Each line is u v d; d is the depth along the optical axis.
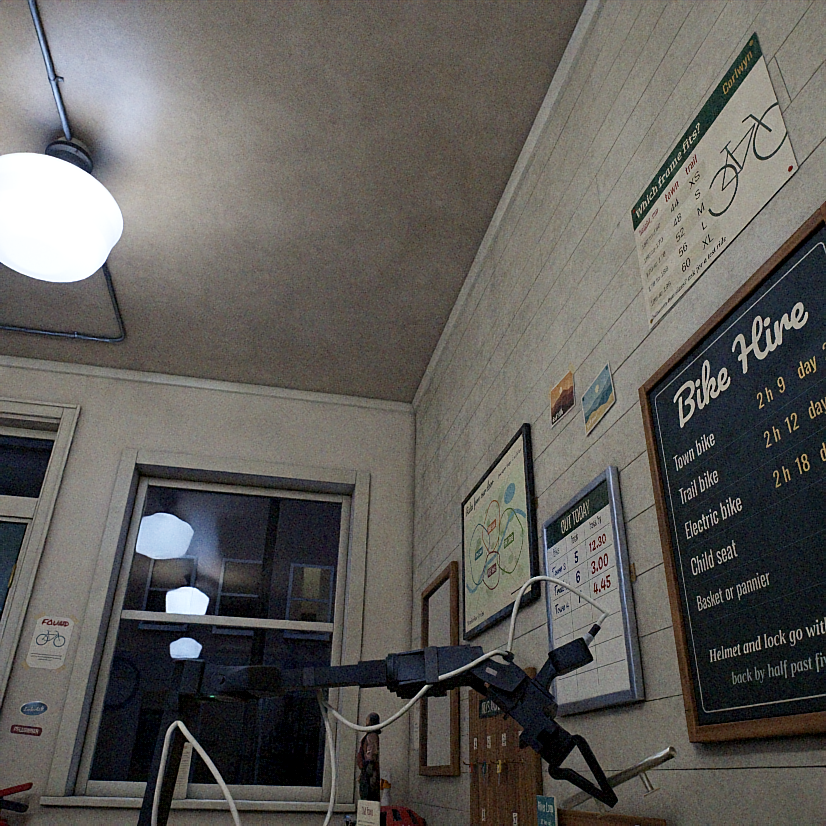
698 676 1.039
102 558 3.054
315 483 3.463
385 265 2.733
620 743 1.263
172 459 3.325
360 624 3.157
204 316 3.059
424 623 2.879
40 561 3.010
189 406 3.483
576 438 1.618
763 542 0.934
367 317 3.044
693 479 1.112
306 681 0.840
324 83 2.017
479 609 2.158
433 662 0.842
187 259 2.722
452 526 2.670
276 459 3.451
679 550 1.128
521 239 2.216
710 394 1.093
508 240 2.357
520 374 2.072
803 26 0.984
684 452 1.147
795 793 0.841
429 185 2.360
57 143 2.156
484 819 1.869
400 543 3.387
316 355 3.326
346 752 2.905
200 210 2.483
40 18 1.849
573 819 1.347
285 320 3.075
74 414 3.324
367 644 3.138
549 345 1.860
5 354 3.368
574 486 1.597
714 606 1.021
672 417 1.195
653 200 1.372
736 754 0.954
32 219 1.930
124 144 2.225
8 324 3.140
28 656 2.833
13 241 1.982
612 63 1.650
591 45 1.797
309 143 2.211
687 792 1.051
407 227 2.542
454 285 2.835
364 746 2.502
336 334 3.165
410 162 2.273
